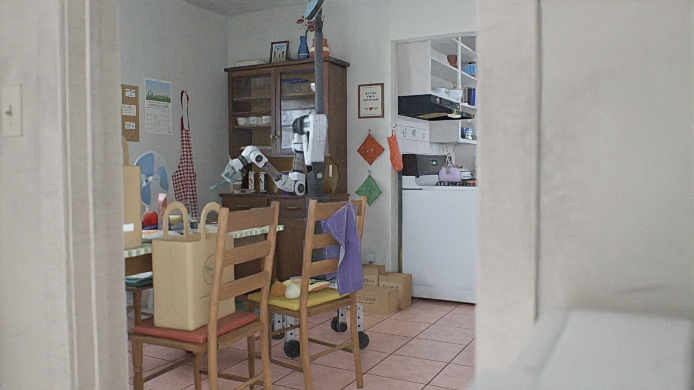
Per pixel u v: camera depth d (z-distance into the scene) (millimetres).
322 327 3759
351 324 2724
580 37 683
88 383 1192
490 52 718
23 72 1212
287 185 3385
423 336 3545
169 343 2054
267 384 2311
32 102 1200
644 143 655
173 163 4611
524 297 711
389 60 4421
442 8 4200
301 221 4351
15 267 1256
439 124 5194
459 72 5089
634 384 393
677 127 638
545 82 704
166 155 4543
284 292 2639
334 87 4400
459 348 3303
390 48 4415
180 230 2874
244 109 4952
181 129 4659
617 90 666
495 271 727
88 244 1189
